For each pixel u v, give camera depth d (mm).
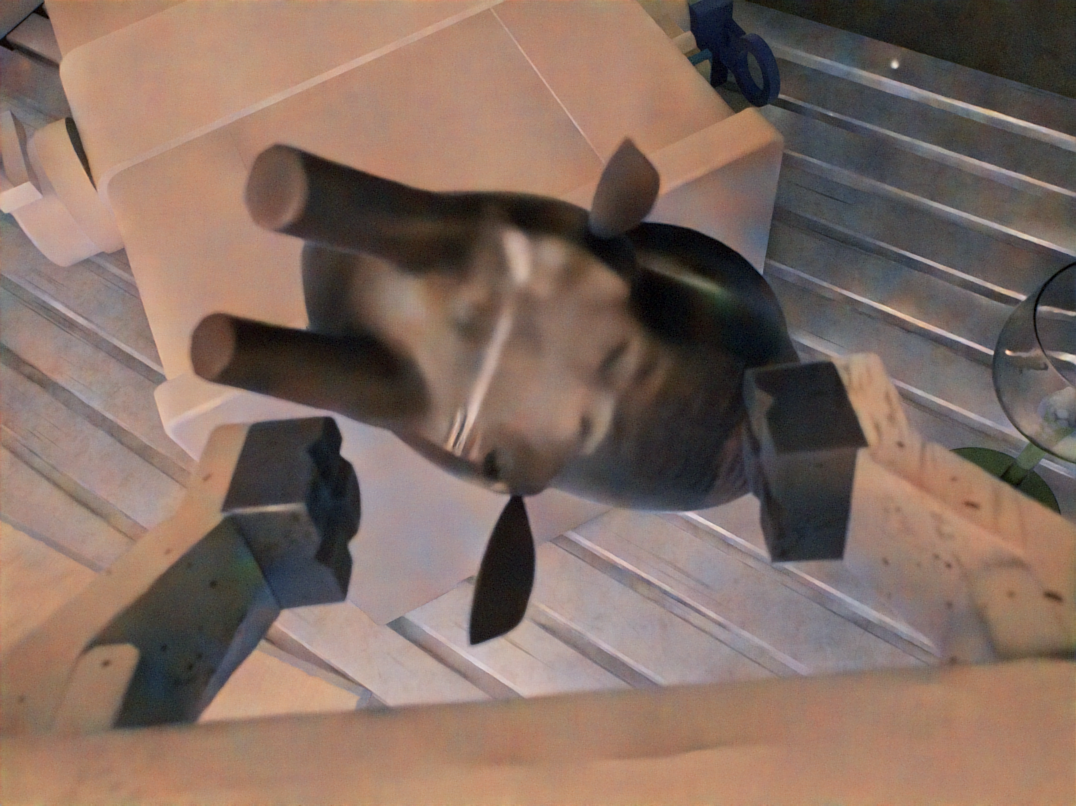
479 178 293
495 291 107
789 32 615
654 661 436
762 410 102
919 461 89
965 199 533
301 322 270
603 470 110
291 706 449
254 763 65
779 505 100
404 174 298
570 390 107
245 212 300
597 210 98
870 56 595
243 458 104
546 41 318
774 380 102
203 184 308
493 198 109
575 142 294
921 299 506
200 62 333
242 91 323
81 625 87
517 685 440
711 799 58
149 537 96
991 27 1707
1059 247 510
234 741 67
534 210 107
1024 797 55
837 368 102
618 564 466
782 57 616
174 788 64
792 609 438
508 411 109
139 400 550
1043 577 76
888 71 587
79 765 67
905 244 524
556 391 108
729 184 288
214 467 104
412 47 326
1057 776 56
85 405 569
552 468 110
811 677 65
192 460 525
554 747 62
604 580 458
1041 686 61
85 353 573
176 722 89
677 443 110
